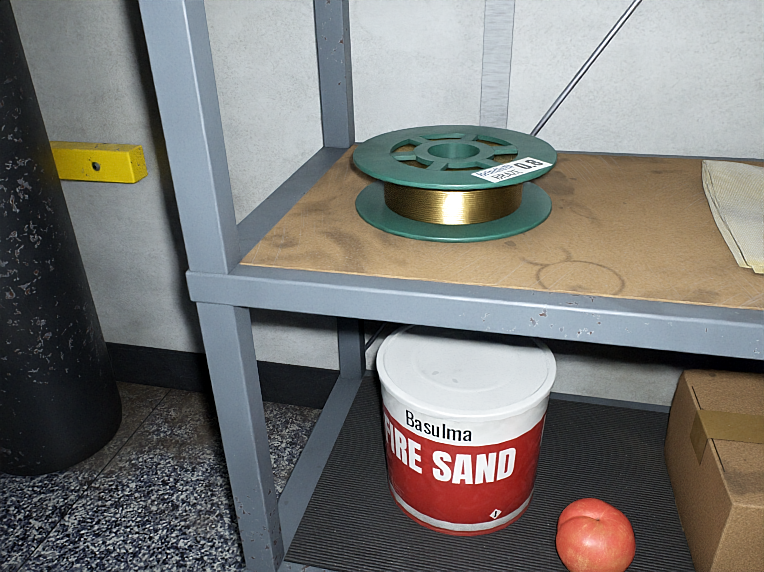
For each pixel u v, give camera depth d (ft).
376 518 2.585
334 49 2.620
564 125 2.739
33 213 2.887
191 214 1.709
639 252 1.811
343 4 2.545
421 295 1.654
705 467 2.283
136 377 4.052
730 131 2.598
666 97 2.595
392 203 2.074
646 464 2.804
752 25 2.409
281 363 3.729
